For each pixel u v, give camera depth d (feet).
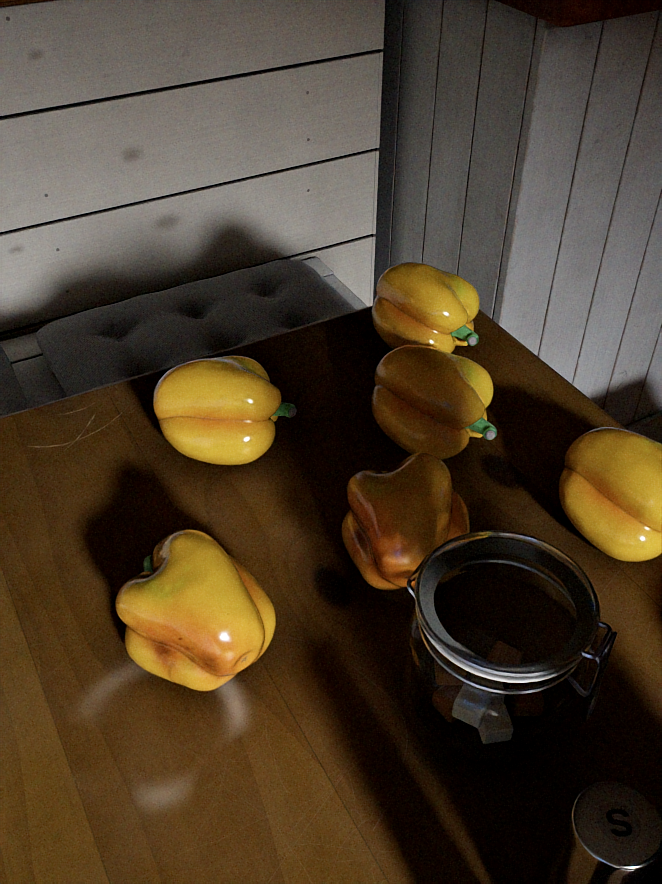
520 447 2.107
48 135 3.735
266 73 4.047
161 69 3.801
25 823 1.416
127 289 4.361
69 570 1.815
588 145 3.938
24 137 3.693
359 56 4.226
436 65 4.150
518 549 1.484
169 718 1.559
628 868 1.009
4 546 1.864
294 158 4.381
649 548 1.738
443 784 1.468
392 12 4.328
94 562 1.831
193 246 4.399
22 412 2.205
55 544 1.869
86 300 4.287
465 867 1.366
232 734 1.536
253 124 4.164
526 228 4.059
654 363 5.277
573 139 3.872
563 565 1.458
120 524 1.913
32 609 1.739
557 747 1.488
